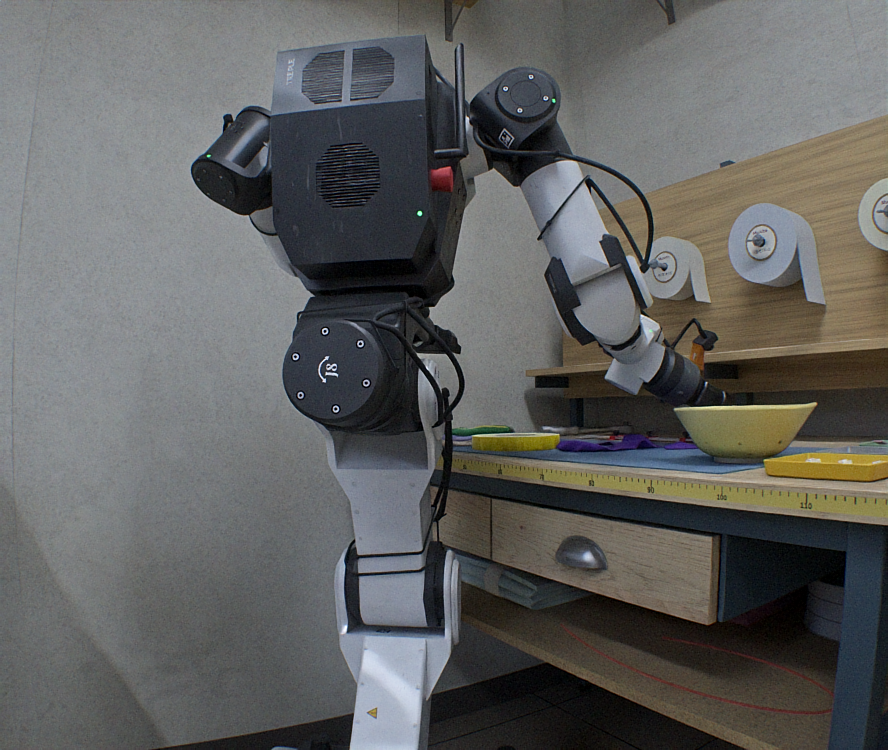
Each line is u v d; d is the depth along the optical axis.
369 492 0.920
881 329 1.028
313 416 0.669
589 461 0.877
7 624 1.126
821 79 1.227
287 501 1.459
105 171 1.275
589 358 1.739
